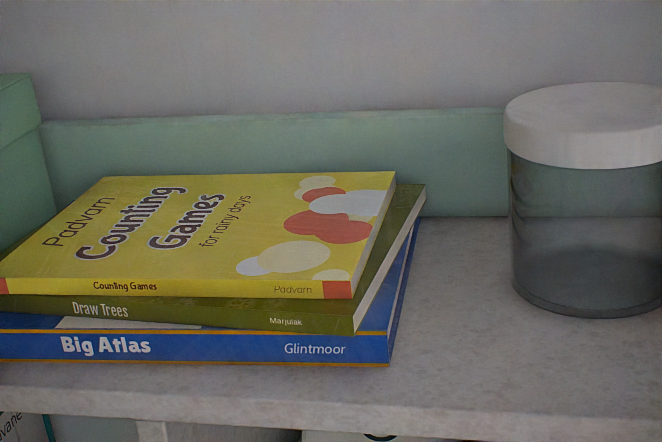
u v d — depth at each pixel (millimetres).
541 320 458
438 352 439
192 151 614
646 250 518
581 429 383
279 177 573
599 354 424
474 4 572
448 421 397
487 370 421
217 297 449
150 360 455
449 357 434
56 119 677
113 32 637
